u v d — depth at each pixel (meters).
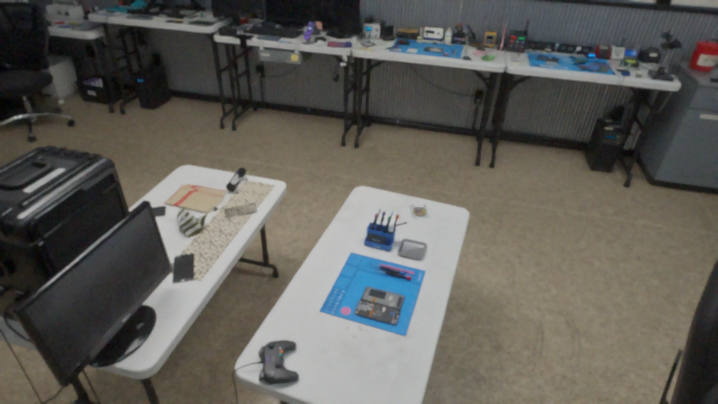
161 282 1.638
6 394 2.004
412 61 3.462
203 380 2.094
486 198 3.447
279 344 1.498
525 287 2.670
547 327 2.425
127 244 1.452
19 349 2.198
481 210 3.312
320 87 4.440
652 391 2.128
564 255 2.924
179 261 1.852
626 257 2.929
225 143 4.039
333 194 3.419
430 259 1.924
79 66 4.982
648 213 3.355
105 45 4.381
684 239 3.108
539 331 2.401
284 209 3.237
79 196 1.423
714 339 1.153
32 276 1.353
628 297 2.631
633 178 3.776
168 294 1.708
